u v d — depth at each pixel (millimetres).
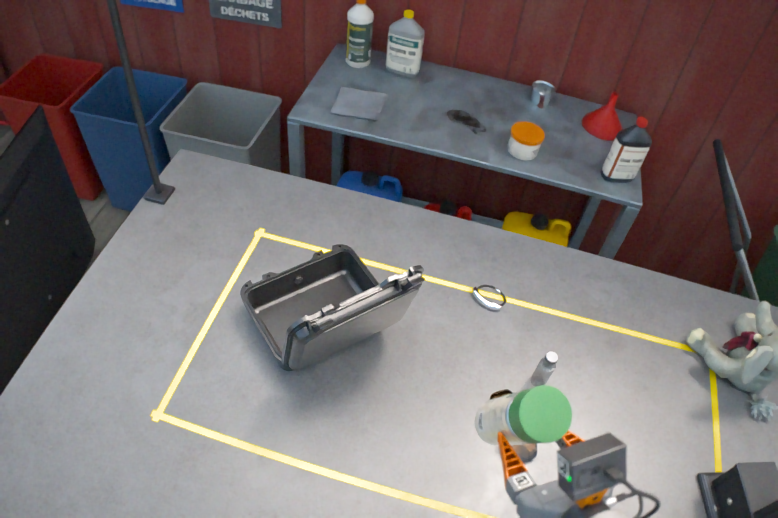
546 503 612
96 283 1272
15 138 1723
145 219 1404
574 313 1335
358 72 1956
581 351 1271
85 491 984
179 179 1500
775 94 1773
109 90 2326
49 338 1172
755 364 1102
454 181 2463
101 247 2405
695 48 1750
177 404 1113
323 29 2075
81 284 1266
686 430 1165
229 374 1165
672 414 1187
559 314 1329
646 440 1145
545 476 1085
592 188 1686
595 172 1734
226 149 2072
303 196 1496
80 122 2160
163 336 1205
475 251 1428
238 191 1489
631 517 1042
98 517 958
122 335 1196
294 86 2303
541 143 1796
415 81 1949
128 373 1143
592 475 561
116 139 2184
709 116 1911
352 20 1837
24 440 1027
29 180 1795
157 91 2359
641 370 1251
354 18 1828
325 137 2465
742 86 1792
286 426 1108
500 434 723
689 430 1165
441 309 1311
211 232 1395
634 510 1051
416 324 1281
